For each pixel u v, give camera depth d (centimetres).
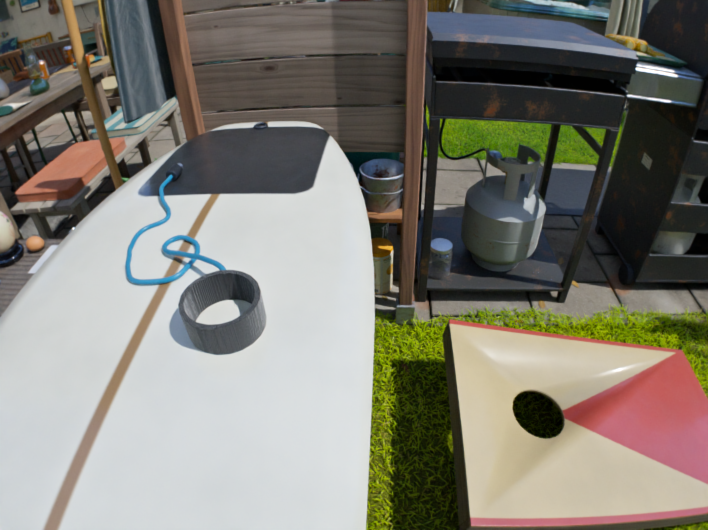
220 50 104.0
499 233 150.7
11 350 43.0
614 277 173.9
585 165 259.1
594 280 172.8
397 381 138.2
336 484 33.7
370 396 42.7
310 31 100.7
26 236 204.0
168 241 57.0
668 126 135.2
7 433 34.4
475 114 118.8
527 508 83.9
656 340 145.3
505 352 119.2
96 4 557.9
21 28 571.3
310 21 99.0
